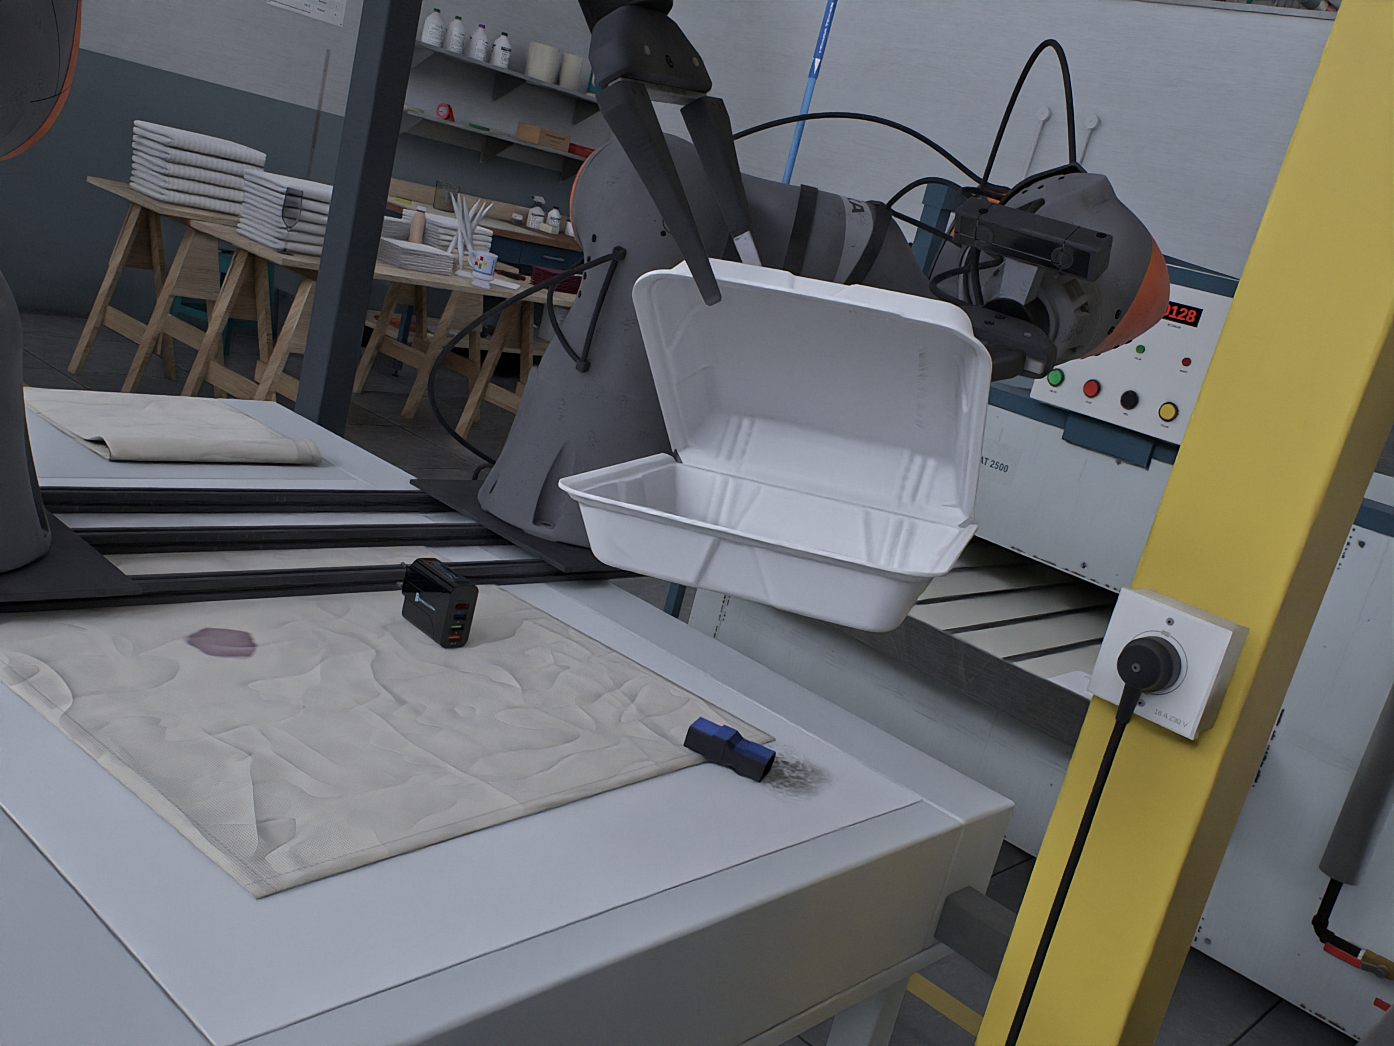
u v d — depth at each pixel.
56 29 0.955
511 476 1.472
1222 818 0.970
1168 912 0.950
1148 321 1.181
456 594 1.124
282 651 1.049
